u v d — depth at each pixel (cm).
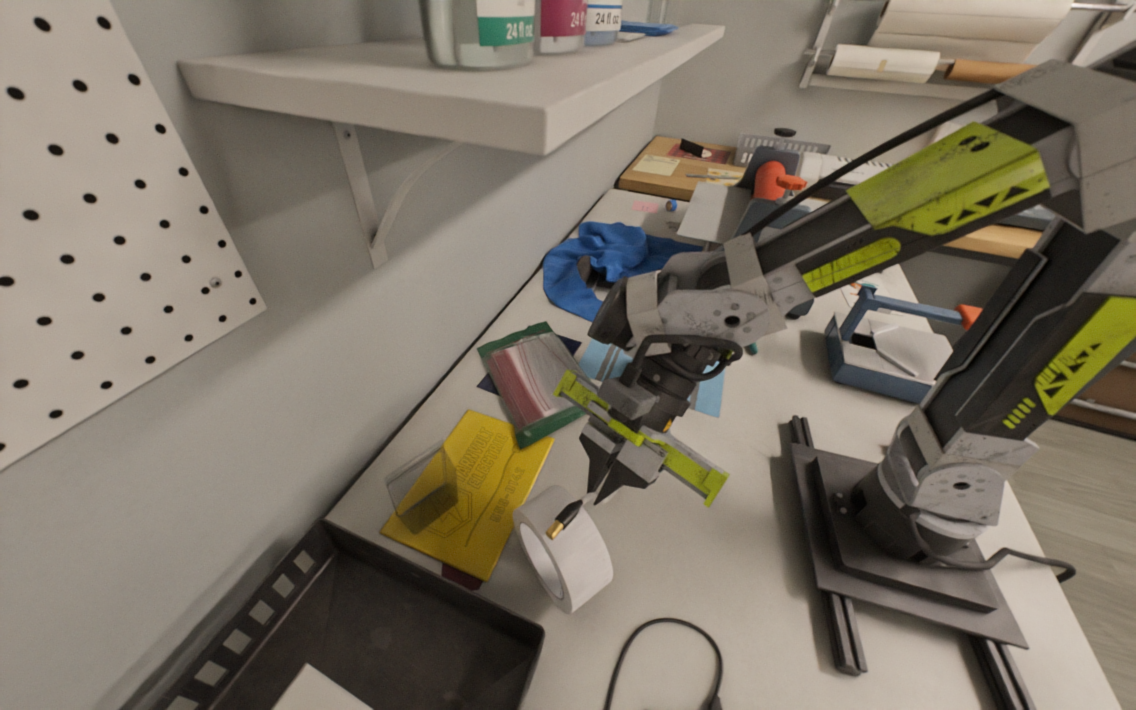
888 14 132.7
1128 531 145.5
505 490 51.5
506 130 20.7
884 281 95.3
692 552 46.7
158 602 34.7
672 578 44.6
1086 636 120.2
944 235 25.0
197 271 28.7
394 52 33.4
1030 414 30.7
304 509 47.7
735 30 158.9
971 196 23.3
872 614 42.6
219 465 36.5
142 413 29.8
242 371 36.1
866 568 42.2
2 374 21.5
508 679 37.2
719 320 32.7
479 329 77.6
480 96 20.8
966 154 24.7
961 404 34.6
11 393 22.0
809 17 149.2
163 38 25.4
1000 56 132.8
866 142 164.0
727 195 102.0
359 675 37.0
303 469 45.8
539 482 52.7
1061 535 143.5
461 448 56.0
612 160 135.9
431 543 46.2
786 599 43.4
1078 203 24.5
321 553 43.0
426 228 54.6
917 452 38.6
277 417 40.8
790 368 71.2
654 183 140.5
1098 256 25.0
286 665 37.3
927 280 184.5
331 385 46.3
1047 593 44.9
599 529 48.4
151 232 25.7
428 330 61.6
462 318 70.3
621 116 131.5
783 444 58.8
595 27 42.2
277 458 42.1
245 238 33.3
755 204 72.4
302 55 29.9
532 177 81.3
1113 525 147.1
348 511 48.9
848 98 158.3
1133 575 134.0
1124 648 118.3
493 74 26.5
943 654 40.2
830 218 30.2
